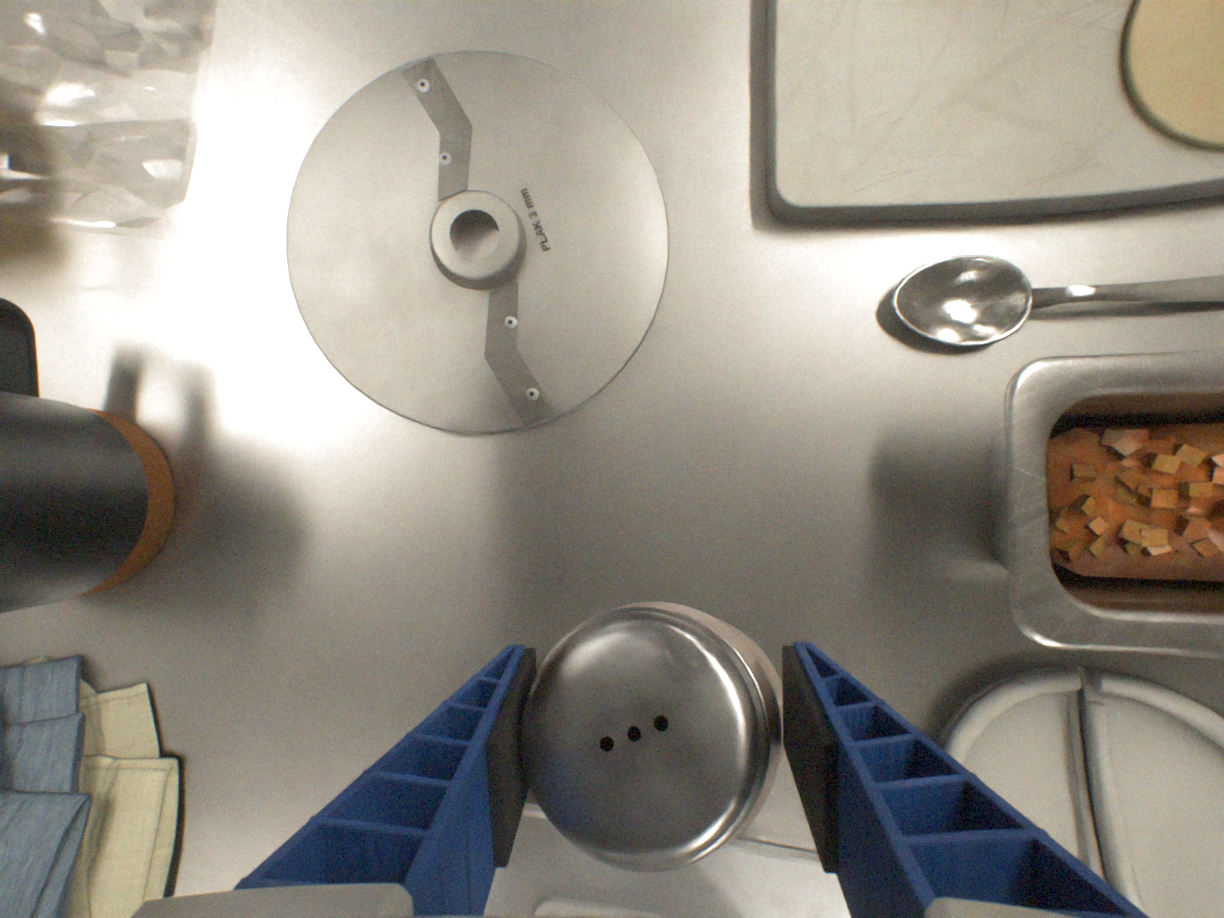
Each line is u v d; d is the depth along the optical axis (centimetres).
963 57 32.3
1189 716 31.8
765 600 33.3
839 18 32.4
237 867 33.0
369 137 33.5
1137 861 32.5
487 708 11.0
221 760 33.1
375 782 9.4
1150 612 26.9
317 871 8.5
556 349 33.1
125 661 33.3
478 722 11.0
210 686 33.2
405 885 7.4
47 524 26.4
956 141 32.2
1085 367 27.1
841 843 10.0
